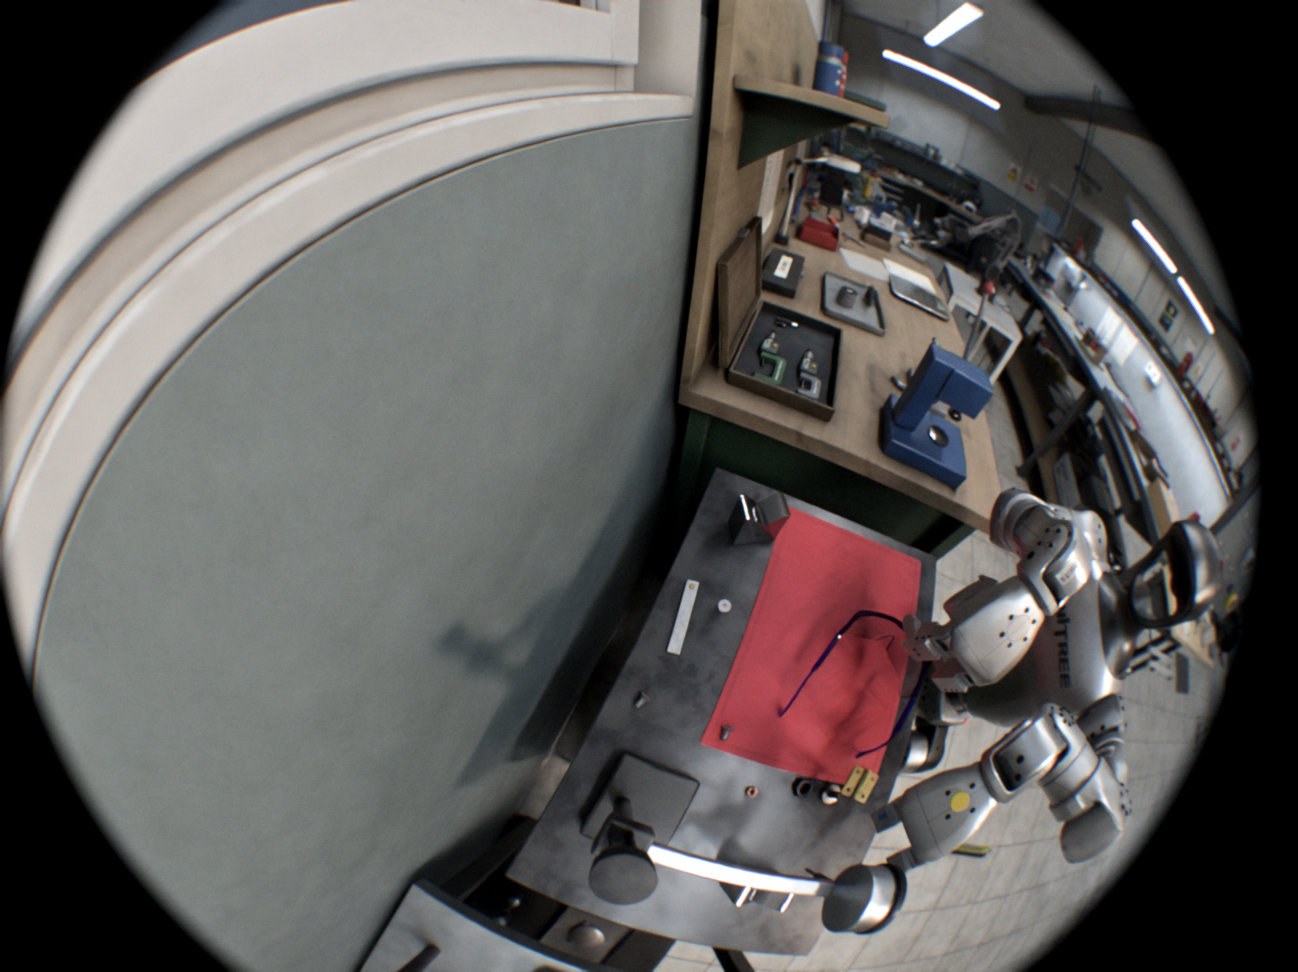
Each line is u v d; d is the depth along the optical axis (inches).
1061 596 6.97
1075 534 6.65
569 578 22.80
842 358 30.62
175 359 2.63
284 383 4.50
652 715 16.12
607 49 8.58
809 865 11.16
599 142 8.76
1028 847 20.66
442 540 10.23
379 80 4.03
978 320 17.26
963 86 66.49
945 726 19.64
